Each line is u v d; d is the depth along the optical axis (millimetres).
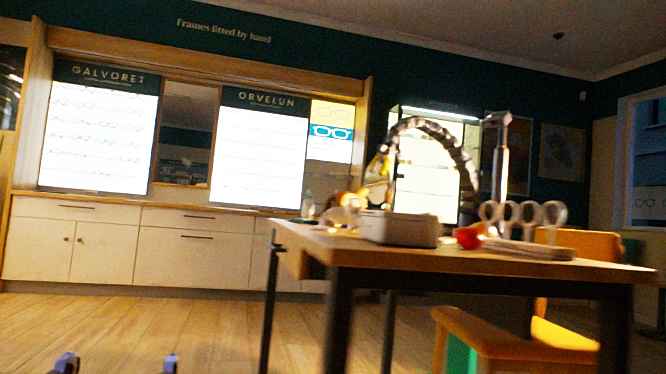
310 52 3801
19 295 2777
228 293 3193
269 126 3612
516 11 3385
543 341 1180
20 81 3211
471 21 3621
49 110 3197
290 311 3026
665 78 3814
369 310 3290
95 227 2939
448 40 4041
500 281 698
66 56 3285
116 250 2965
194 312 2760
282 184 3616
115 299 2905
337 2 3509
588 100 4558
